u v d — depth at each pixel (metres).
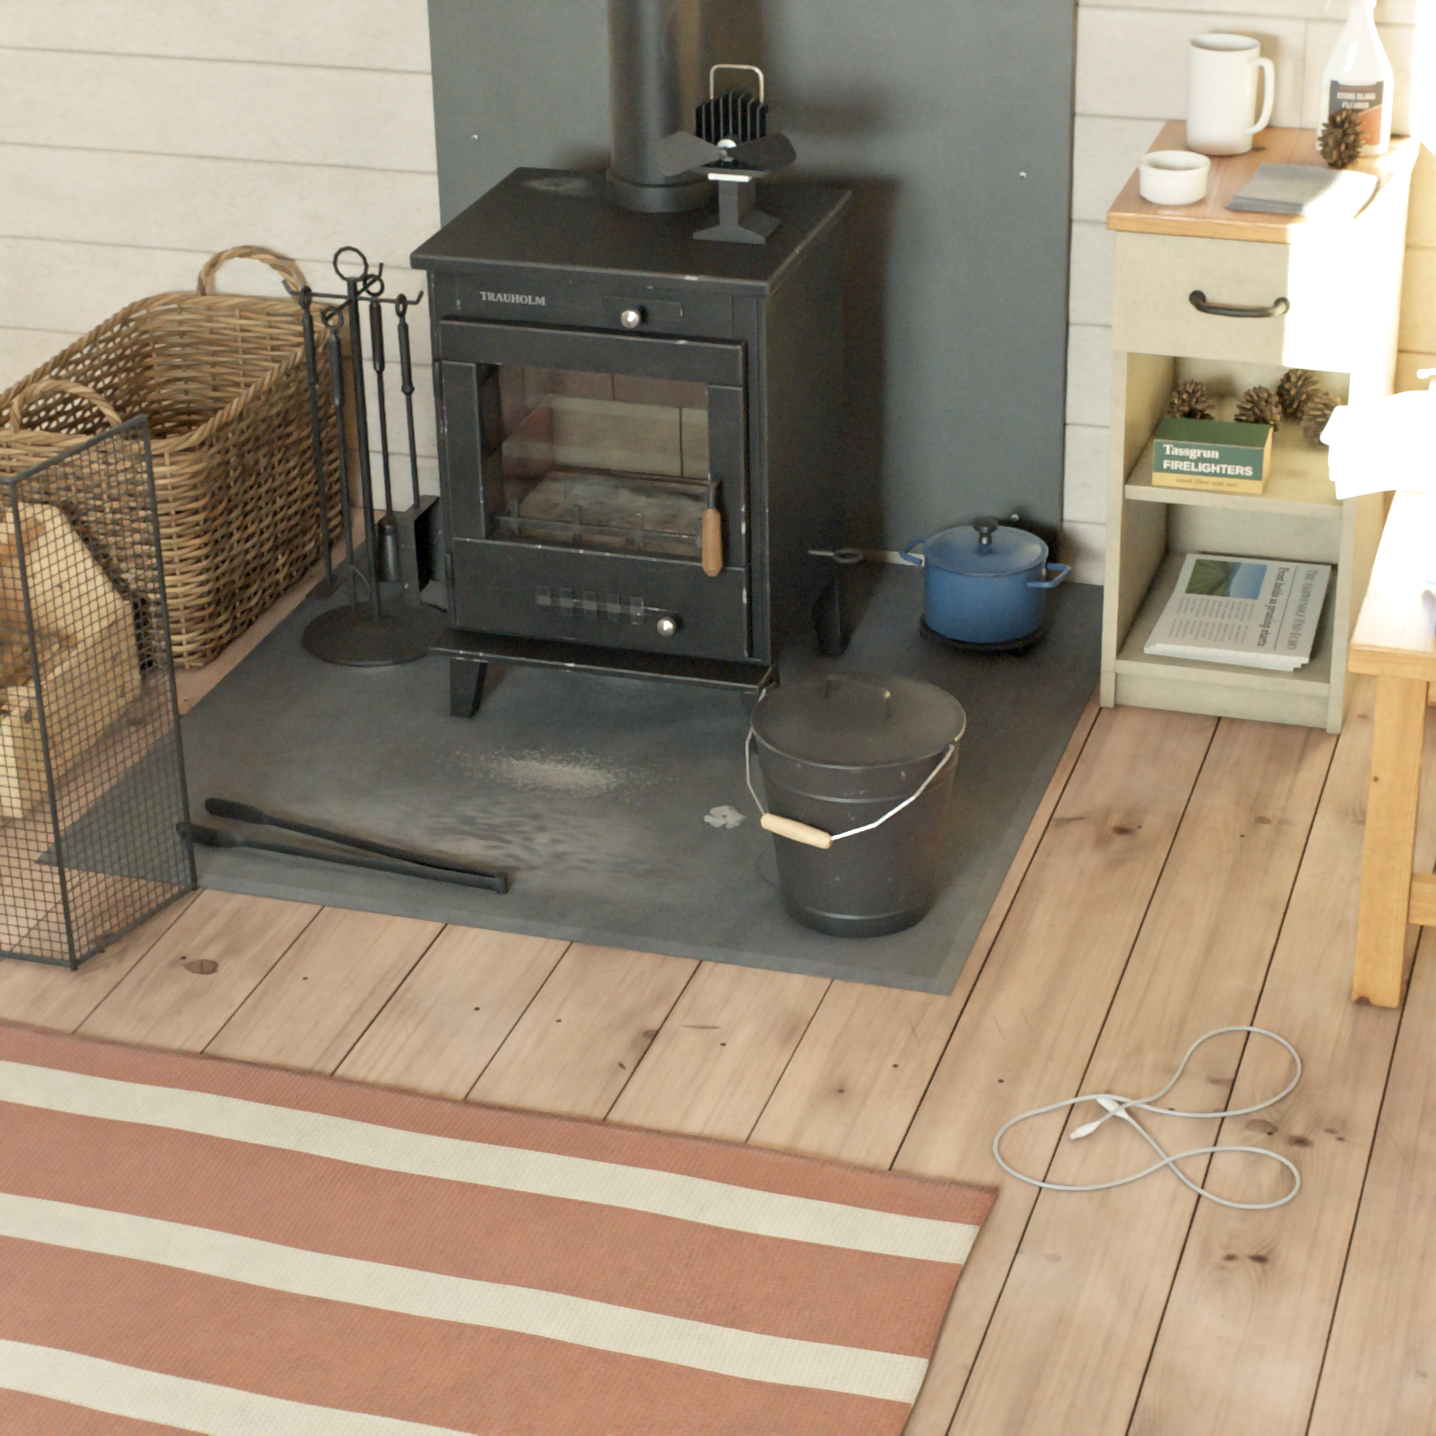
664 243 3.735
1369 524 3.982
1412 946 3.476
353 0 4.314
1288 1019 3.348
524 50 4.239
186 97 4.454
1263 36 3.961
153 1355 2.867
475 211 3.863
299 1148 3.159
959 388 4.262
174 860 3.697
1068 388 4.244
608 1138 3.159
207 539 4.112
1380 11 3.904
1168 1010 3.369
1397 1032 3.331
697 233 3.742
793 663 4.139
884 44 4.085
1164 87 4.027
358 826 3.763
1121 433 3.851
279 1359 2.859
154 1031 3.374
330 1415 2.786
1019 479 4.293
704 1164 3.114
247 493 4.214
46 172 4.577
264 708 4.053
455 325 3.746
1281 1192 3.067
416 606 4.149
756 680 3.806
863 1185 3.077
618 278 3.657
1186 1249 2.987
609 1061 3.303
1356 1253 2.975
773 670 3.860
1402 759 3.232
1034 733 3.944
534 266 3.683
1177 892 3.594
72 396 4.349
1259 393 3.975
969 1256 2.986
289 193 4.472
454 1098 3.246
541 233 3.779
